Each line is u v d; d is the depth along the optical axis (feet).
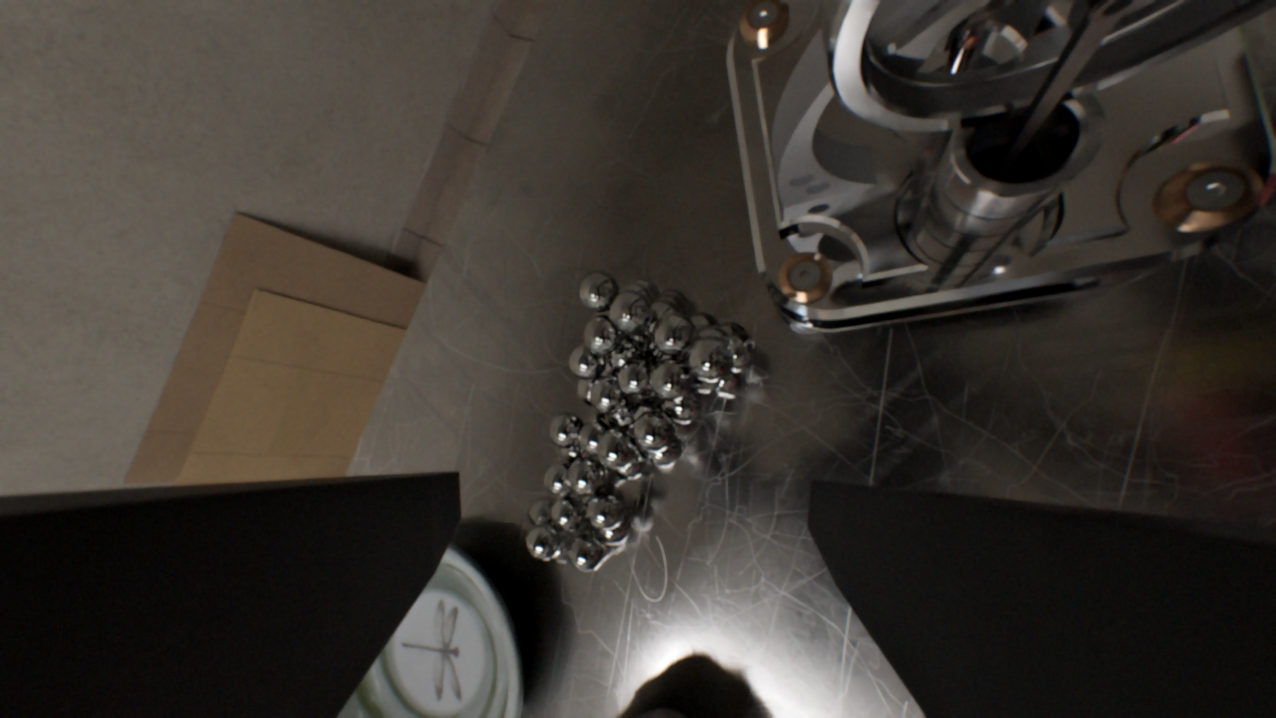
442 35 4.059
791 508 0.557
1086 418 0.471
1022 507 0.179
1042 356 0.487
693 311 0.620
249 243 3.505
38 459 3.143
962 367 0.510
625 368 0.499
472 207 0.763
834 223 0.442
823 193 0.437
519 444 0.694
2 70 2.437
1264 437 0.431
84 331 3.043
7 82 2.461
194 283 3.380
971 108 0.291
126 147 2.852
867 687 0.515
